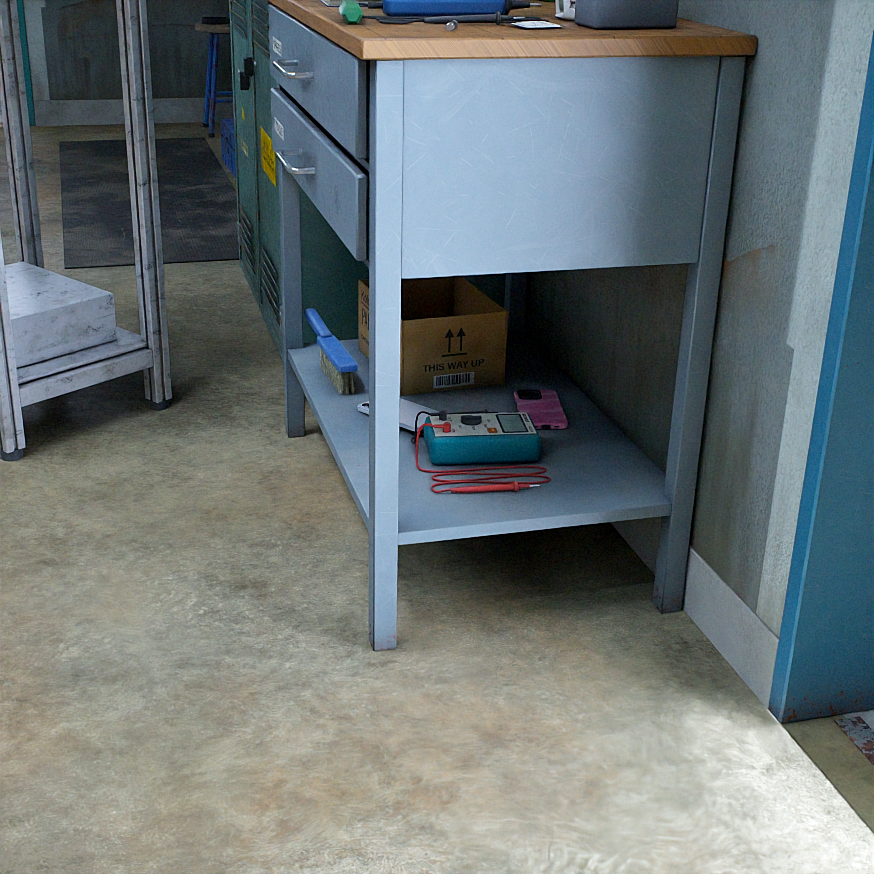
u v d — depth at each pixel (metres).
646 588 2.017
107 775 1.569
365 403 2.177
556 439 2.081
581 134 1.609
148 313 2.551
